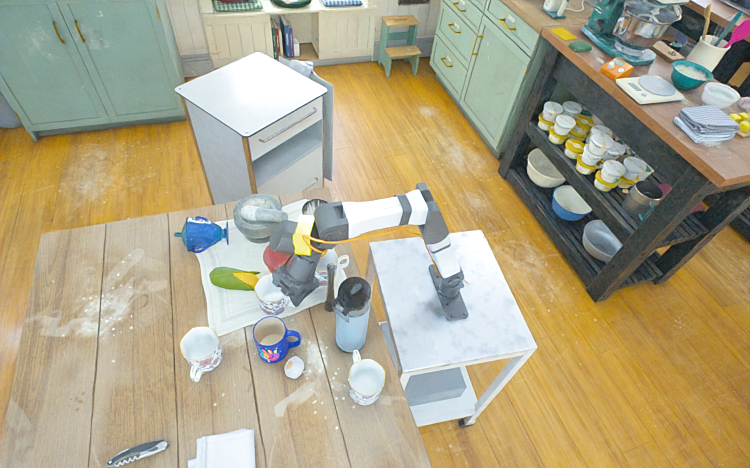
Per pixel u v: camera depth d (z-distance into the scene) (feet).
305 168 6.517
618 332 7.133
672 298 7.696
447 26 10.381
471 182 9.222
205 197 8.234
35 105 8.245
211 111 5.294
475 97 9.809
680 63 6.302
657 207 5.971
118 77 8.356
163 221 4.427
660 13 6.529
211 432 3.186
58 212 7.677
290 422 3.281
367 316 3.297
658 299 7.653
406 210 2.985
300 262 3.064
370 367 3.416
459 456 5.673
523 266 7.856
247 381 3.451
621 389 6.488
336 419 3.326
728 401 6.522
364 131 10.035
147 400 3.289
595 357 6.795
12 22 7.159
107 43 7.852
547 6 7.580
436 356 3.838
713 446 6.063
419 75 11.915
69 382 3.322
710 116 5.418
